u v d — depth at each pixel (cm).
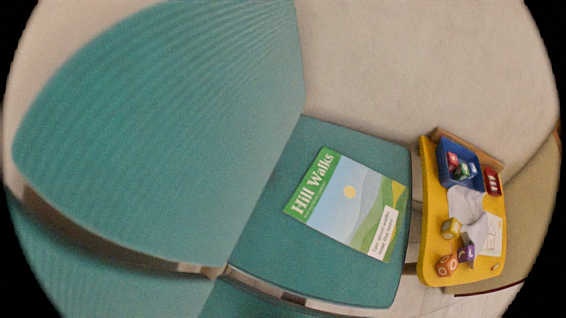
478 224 20.5
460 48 20.2
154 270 12.9
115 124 8.4
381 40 30.6
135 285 8.8
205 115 17.0
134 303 7.8
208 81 16.2
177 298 14.1
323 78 45.5
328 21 32.6
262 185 33.7
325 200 37.6
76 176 5.5
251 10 18.8
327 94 49.1
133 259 15.4
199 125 16.5
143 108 10.4
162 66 11.0
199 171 17.6
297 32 34.2
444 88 29.6
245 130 24.7
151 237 11.9
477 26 13.2
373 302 22.0
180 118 14.1
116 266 7.9
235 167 24.1
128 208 9.8
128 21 6.8
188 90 14.2
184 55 12.6
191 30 12.3
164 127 12.7
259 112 27.2
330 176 41.3
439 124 37.3
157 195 12.7
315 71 44.8
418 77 32.1
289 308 23.5
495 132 24.6
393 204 35.5
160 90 11.5
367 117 48.9
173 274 15.4
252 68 22.8
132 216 10.1
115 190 8.7
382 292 23.2
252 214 36.5
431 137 40.1
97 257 6.4
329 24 33.1
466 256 16.3
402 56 30.7
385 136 50.9
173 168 14.3
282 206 37.5
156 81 10.9
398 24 25.7
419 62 29.3
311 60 42.7
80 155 5.9
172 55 11.5
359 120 51.1
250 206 30.6
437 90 31.2
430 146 39.9
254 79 23.9
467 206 26.3
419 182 58.9
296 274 28.1
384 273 26.0
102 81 6.7
